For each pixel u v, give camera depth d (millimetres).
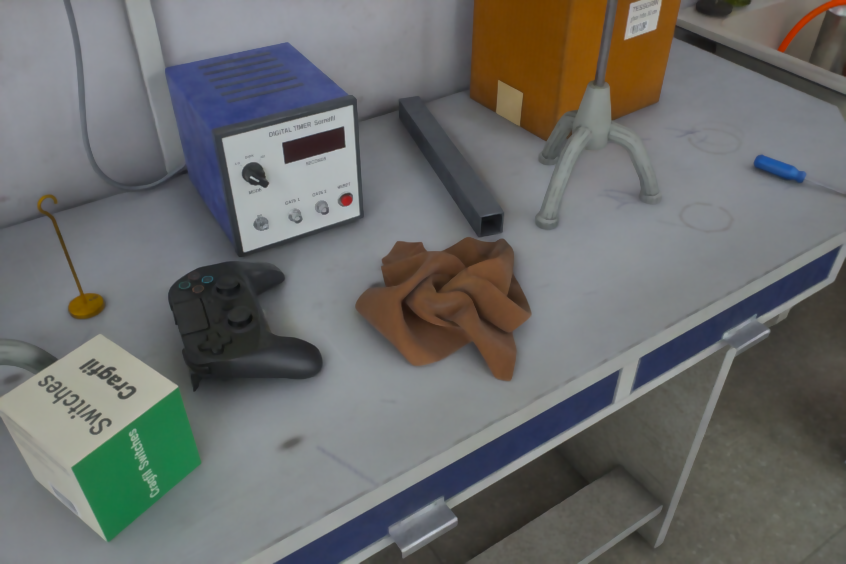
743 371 1658
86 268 760
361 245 793
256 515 542
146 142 868
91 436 486
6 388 634
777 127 1001
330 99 728
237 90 741
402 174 903
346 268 763
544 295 732
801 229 821
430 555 1312
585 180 895
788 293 883
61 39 758
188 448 556
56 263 766
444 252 713
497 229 813
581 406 732
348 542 621
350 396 630
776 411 1570
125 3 764
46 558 515
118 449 496
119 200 855
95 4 758
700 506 1391
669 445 1184
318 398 628
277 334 687
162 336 684
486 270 691
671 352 784
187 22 820
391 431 602
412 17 981
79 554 517
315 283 744
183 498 552
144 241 796
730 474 1447
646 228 820
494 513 1377
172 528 533
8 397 511
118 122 837
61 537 527
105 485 499
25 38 739
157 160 888
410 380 645
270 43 888
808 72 1088
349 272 758
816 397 1600
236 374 615
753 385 1626
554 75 906
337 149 749
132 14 771
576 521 1230
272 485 562
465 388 638
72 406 505
